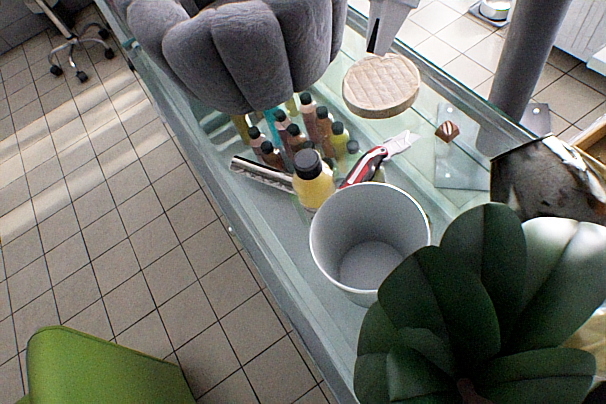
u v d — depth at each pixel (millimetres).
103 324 1583
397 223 463
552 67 1706
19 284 1779
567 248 268
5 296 1764
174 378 1289
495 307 260
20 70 2689
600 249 253
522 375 258
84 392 802
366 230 504
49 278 1758
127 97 2274
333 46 636
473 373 292
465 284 230
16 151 2261
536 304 258
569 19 1551
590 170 390
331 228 464
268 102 625
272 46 524
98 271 1716
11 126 2392
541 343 250
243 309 1481
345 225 482
